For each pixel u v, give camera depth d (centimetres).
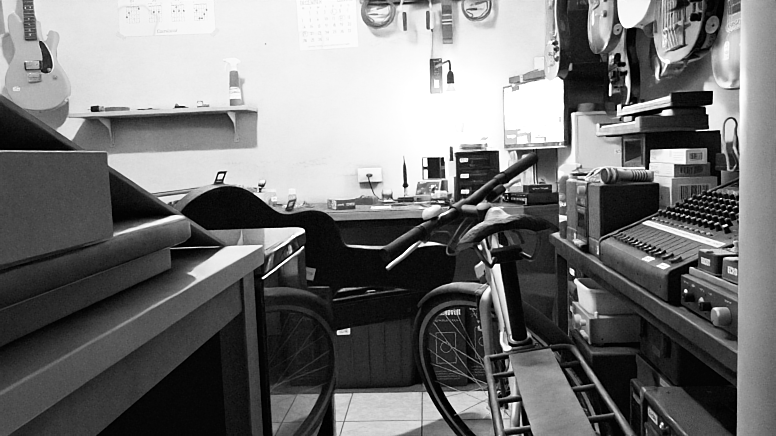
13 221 27.1
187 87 337.5
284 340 76.1
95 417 33.1
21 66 327.7
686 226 140.3
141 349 38.6
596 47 230.5
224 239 80.0
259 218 172.4
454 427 213.4
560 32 248.4
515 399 78.4
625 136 209.5
